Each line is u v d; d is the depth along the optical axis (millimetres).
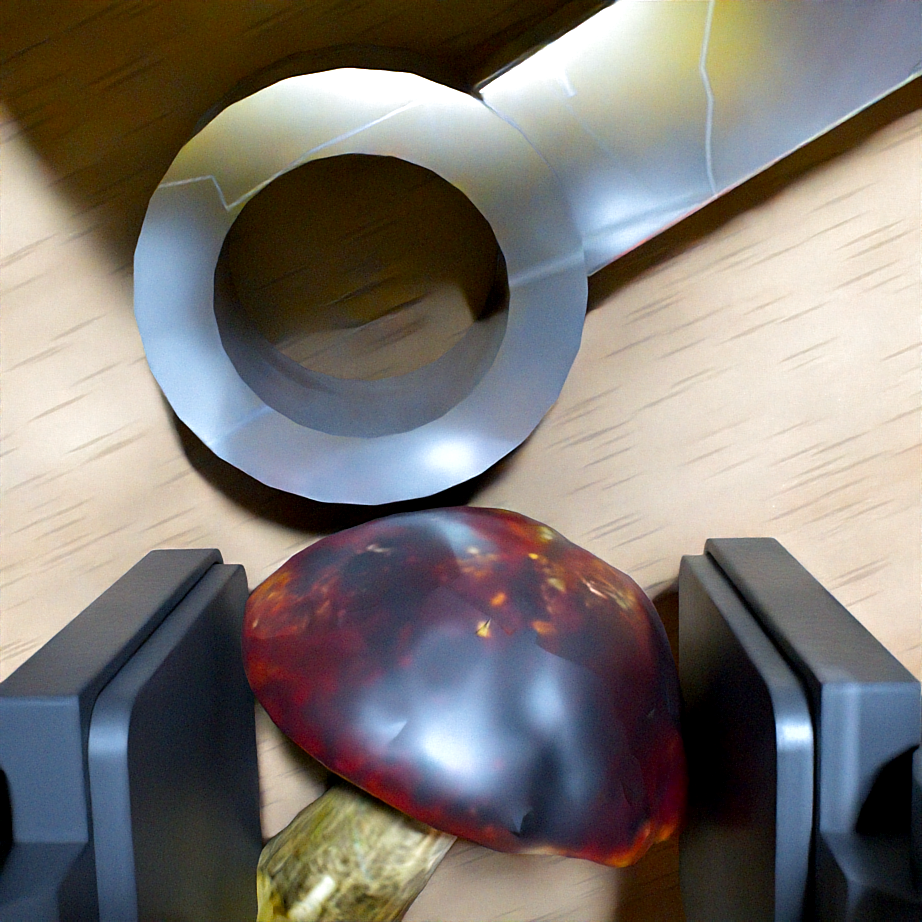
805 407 109
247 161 87
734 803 85
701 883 100
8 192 99
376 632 86
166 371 93
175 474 109
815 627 80
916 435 110
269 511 111
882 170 101
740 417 109
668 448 110
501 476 111
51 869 69
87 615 87
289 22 95
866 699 70
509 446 97
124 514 111
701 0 86
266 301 103
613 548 114
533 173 88
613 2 86
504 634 85
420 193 100
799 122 90
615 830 85
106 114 97
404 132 87
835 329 106
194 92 96
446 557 89
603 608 89
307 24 95
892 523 114
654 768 88
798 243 103
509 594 87
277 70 91
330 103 86
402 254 102
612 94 89
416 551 90
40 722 71
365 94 86
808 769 72
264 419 95
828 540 114
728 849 88
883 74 89
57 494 110
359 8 94
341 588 89
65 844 72
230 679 102
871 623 118
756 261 103
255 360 99
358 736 82
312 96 86
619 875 130
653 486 111
